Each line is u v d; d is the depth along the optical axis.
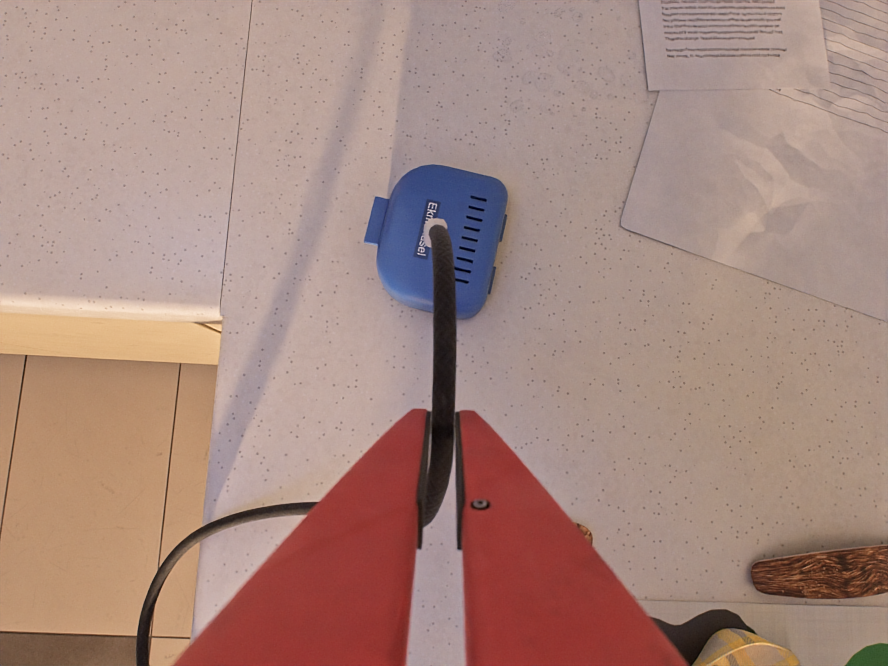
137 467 1.137
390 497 0.112
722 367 0.346
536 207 0.353
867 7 0.385
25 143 0.340
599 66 0.369
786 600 0.329
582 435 0.335
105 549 1.112
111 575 1.106
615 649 0.074
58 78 0.347
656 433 0.338
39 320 0.554
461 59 0.364
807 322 0.353
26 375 1.149
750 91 0.371
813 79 0.375
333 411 0.329
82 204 0.337
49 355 1.045
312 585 0.085
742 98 0.370
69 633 1.089
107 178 0.340
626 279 0.350
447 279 0.162
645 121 0.365
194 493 1.136
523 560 0.093
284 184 0.346
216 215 0.341
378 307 0.339
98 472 1.131
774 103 0.371
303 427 0.327
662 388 0.342
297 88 0.355
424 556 0.321
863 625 0.327
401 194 0.320
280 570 0.089
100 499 1.124
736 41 0.375
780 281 0.355
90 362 1.160
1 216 0.334
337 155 0.350
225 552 0.315
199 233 0.339
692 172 0.361
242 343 0.331
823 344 0.351
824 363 0.350
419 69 0.361
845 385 0.348
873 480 0.341
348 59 0.360
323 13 0.363
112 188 0.340
